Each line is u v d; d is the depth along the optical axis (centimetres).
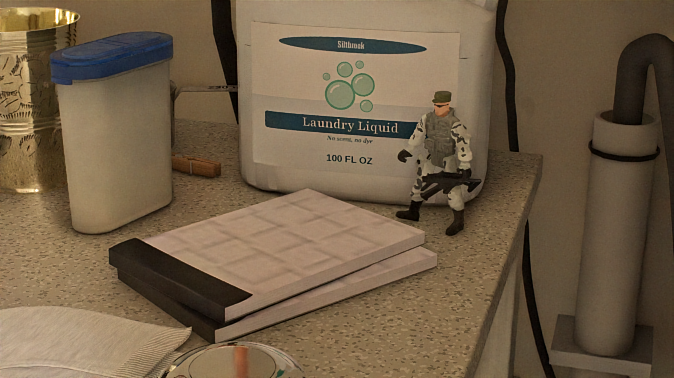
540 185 99.5
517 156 90.0
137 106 73.3
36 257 70.0
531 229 101.2
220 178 84.3
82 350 57.7
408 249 69.2
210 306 59.3
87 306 63.5
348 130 77.6
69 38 77.9
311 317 62.5
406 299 64.8
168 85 75.9
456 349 59.1
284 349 58.9
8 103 77.1
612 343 95.2
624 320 94.6
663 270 98.9
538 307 103.7
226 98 105.7
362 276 65.6
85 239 72.8
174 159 85.3
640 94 88.8
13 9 82.9
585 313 95.5
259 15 76.6
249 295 59.7
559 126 97.1
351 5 74.5
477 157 78.6
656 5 91.2
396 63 75.1
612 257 92.3
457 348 59.2
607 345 95.3
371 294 65.4
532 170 86.7
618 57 93.5
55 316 61.3
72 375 55.6
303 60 76.5
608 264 92.7
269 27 76.5
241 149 82.0
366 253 66.3
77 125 70.5
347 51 75.6
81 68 68.7
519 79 96.7
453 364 57.6
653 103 94.0
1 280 66.7
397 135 76.9
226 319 58.8
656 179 96.2
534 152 98.6
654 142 89.5
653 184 96.4
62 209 77.9
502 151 91.2
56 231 74.0
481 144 78.6
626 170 89.5
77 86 69.4
